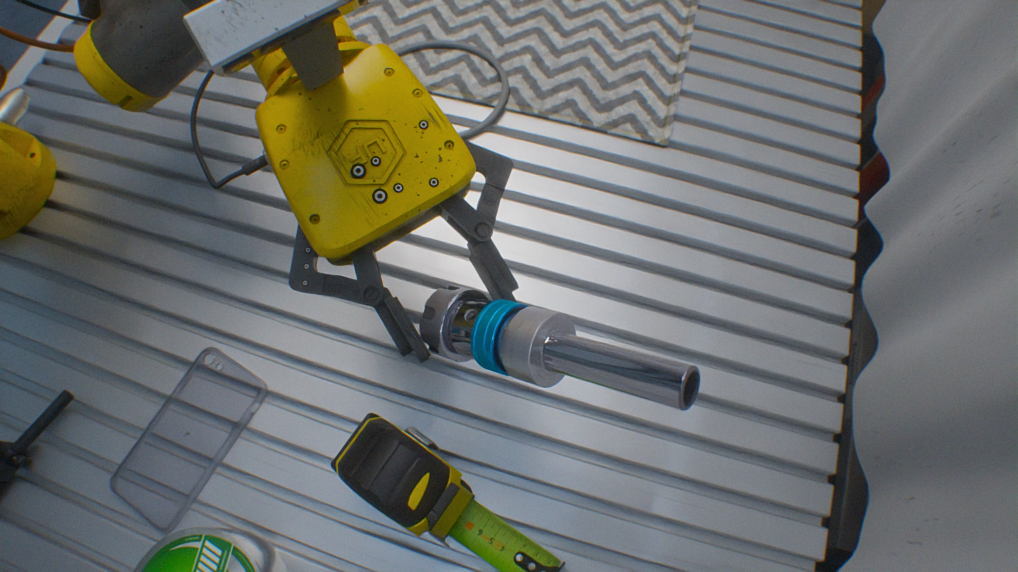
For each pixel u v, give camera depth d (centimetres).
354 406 45.5
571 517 41.7
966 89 42.0
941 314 37.8
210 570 36.4
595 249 50.3
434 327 32.3
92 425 45.3
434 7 61.7
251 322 48.5
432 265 50.0
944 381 33.2
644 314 47.6
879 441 39.5
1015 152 33.2
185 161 55.4
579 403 45.2
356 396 45.8
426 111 32.0
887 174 111.2
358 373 46.5
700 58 58.3
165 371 47.0
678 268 49.1
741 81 57.2
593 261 49.6
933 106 45.8
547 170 53.7
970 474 31.2
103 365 47.4
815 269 48.7
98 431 45.1
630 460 43.2
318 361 47.0
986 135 37.0
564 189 52.5
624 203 51.7
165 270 50.7
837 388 44.5
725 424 43.9
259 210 52.8
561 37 59.3
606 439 43.8
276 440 45.8
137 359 47.5
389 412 45.2
